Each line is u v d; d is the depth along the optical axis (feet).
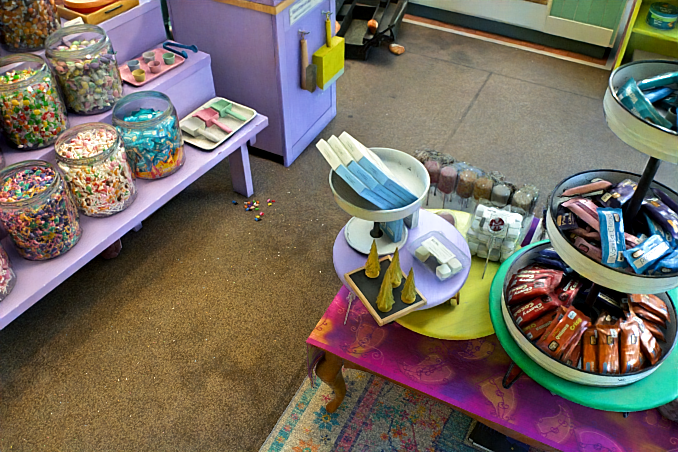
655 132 2.938
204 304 7.406
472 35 12.540
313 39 8.724
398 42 12.295
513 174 9.254
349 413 6.348
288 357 6.867
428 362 5.226
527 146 9.774
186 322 7.207
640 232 3.759
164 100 7.579
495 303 4.576
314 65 8.557
